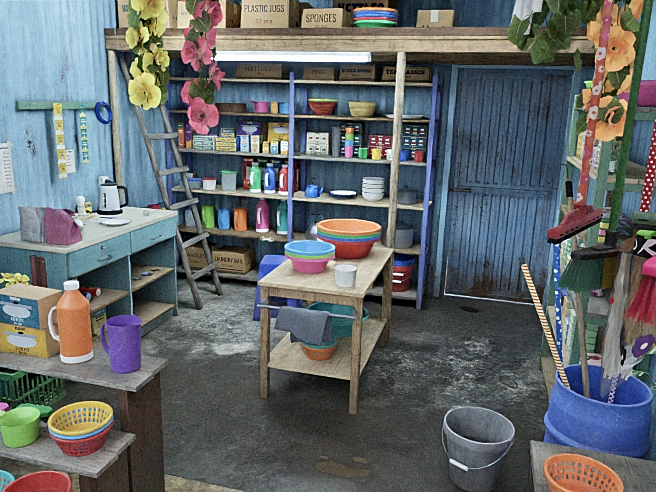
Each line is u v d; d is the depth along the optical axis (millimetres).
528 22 1651
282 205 5190
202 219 5403
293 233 5293
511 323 4622
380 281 5270
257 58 3957
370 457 2828
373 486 2615
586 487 1773
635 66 1430
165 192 4557
